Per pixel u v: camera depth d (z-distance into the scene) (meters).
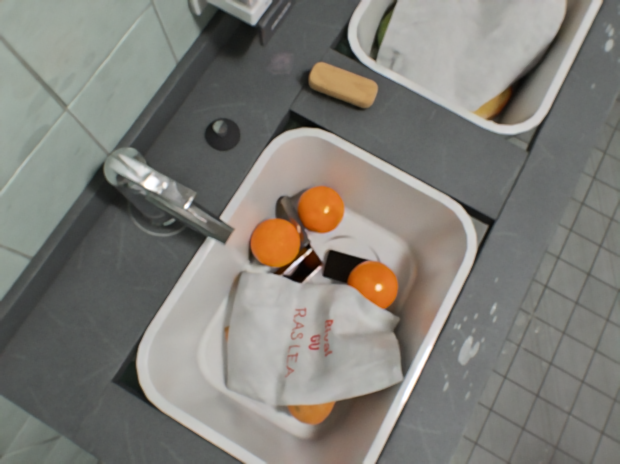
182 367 0.695
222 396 0.721
